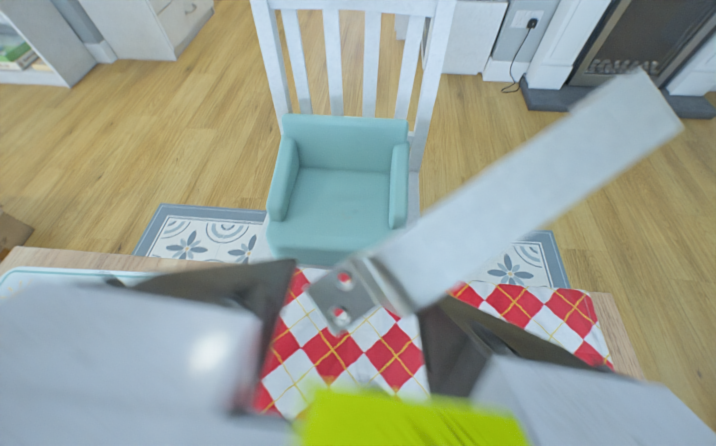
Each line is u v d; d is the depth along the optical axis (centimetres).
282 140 70.5
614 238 126.6
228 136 163.1
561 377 6.2
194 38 224.2
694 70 163.6
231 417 5.5
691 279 116.3
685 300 111.6
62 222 131.9
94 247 124.8
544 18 161.8
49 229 129.9
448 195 139.8
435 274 9.6
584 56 166.6
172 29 197.2
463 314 9.4
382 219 67.3
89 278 37.6
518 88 184.7
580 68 171.1
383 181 73.6
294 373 31.6
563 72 169.5
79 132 165.3
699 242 125.4
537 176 10.0
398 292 9.6
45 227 130.5
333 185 72.9
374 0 57.9
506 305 35.5
